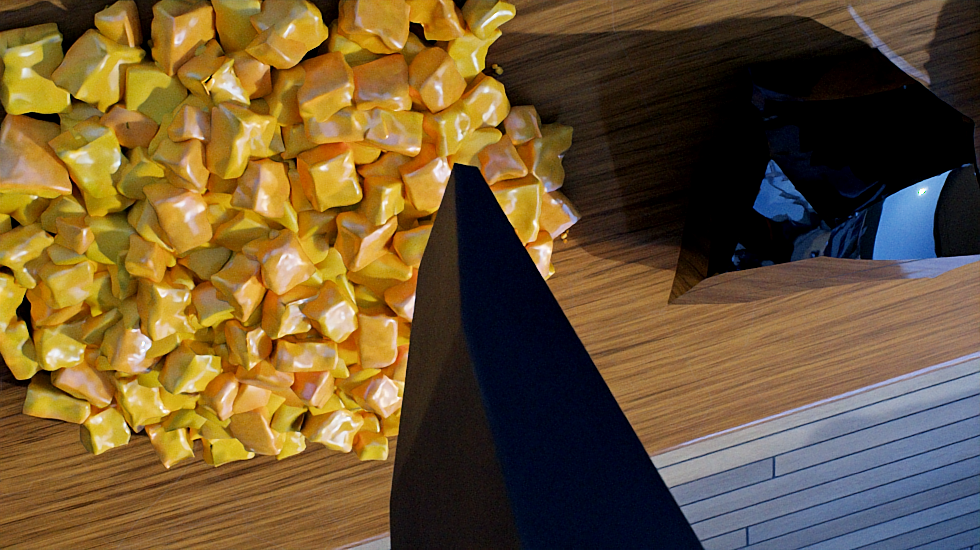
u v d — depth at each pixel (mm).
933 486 1905
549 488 52
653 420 261
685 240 218
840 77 203
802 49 206
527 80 197
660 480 54
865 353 264
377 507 258
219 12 170
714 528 1834
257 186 177
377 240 188
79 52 168
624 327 240
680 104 207
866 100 198
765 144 190
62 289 187
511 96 198
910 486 1889
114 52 168
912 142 195
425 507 65
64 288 187
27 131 175
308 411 222
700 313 243
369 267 195
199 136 174
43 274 186
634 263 229
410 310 198
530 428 55
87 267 187
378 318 201
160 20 167
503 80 195
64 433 222
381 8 174
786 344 255
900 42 210
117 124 174
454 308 63
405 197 191
